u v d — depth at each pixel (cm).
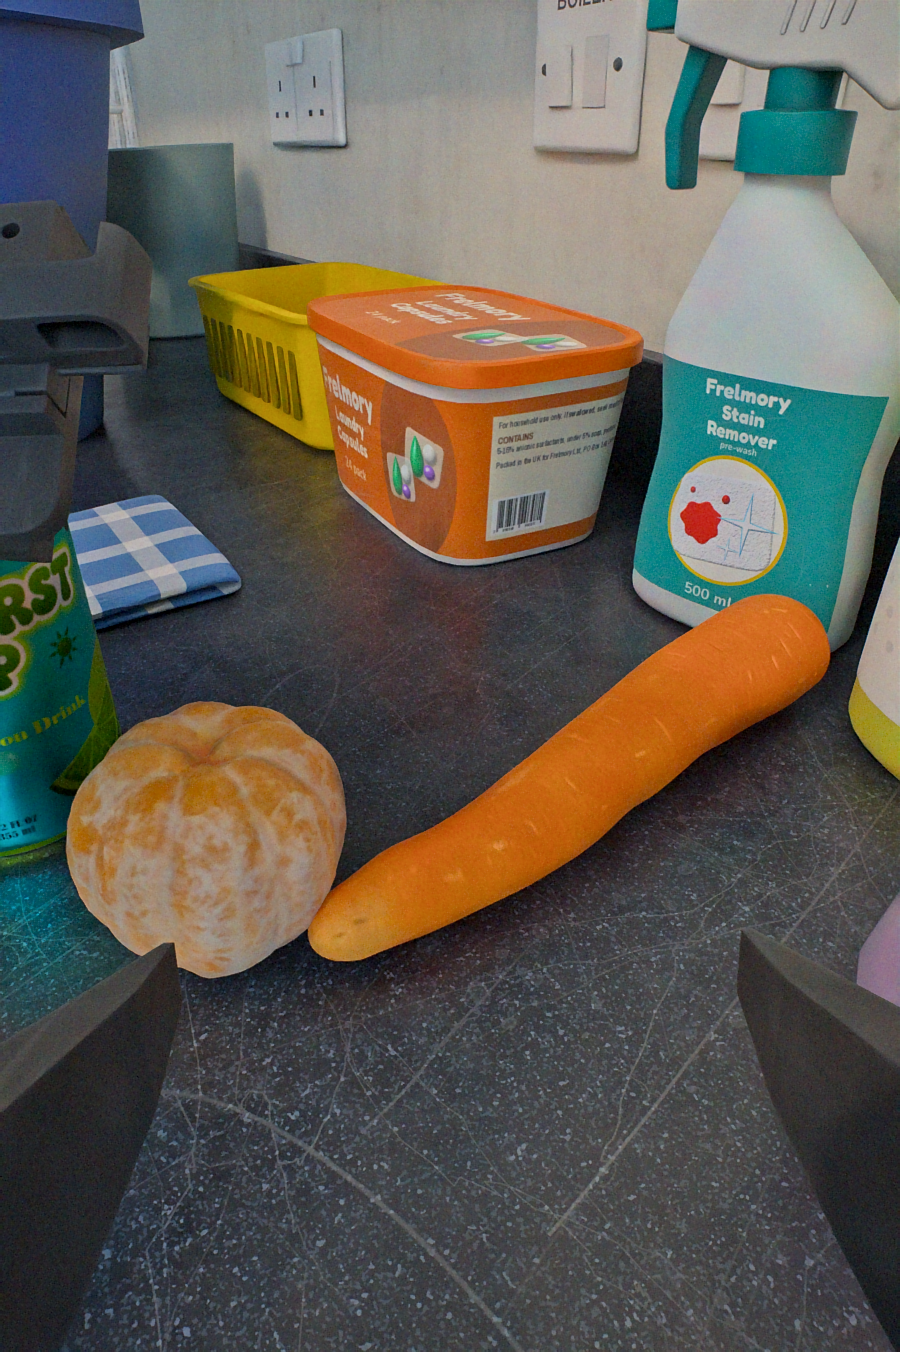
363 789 27.4
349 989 21.2
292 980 21.4
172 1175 17.4
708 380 30.8
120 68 94.6
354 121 67.7
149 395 67.5
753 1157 17.4
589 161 47.9
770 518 31.2
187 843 18.6
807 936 22.3
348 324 42.0
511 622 36.4
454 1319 15.1
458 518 39.3
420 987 21.2
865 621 36.0
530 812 22.7
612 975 21.4
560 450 38.7
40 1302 8.5
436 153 59.8
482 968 21.6
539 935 22.5
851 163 35.2
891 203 34.3
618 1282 15.5
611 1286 15.5
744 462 31.1
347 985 21.3
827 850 24.9
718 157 39.9
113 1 43.3
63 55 43.7
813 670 28.7
